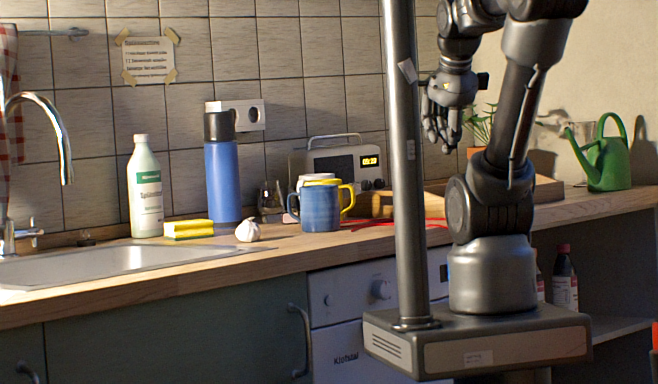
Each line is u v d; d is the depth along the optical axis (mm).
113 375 2284
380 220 3070
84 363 2241
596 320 3634
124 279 2318
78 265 2799
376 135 3675
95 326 2257
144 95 3101
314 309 2632
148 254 2850
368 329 2448
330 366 2671
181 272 2365
